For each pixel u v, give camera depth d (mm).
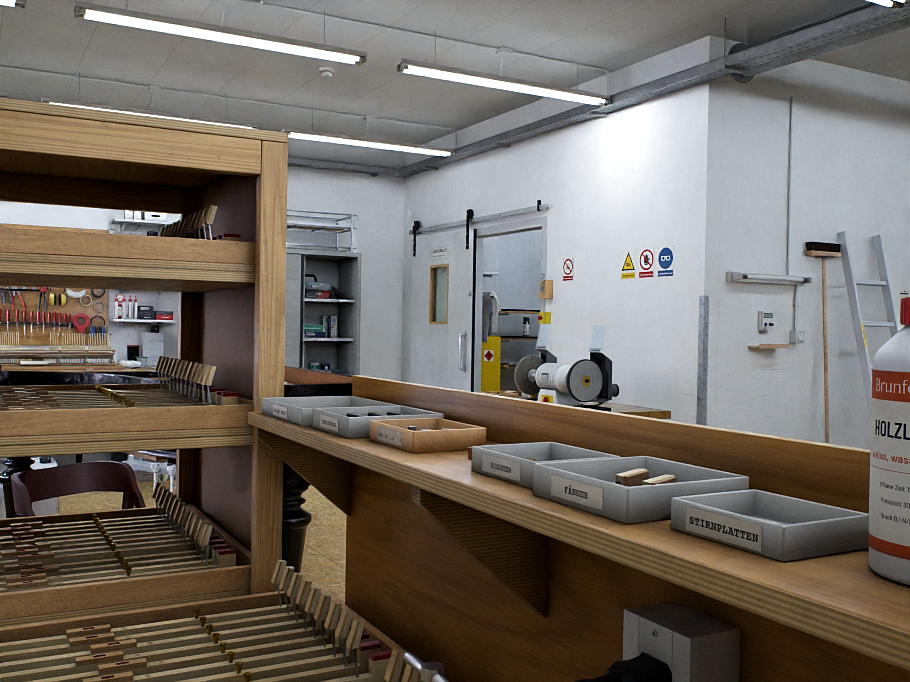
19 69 6251
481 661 988
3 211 7278
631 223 5927
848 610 406
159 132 1220
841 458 592
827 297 5861
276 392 1306
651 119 5763
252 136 1281
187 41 5614
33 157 1458
